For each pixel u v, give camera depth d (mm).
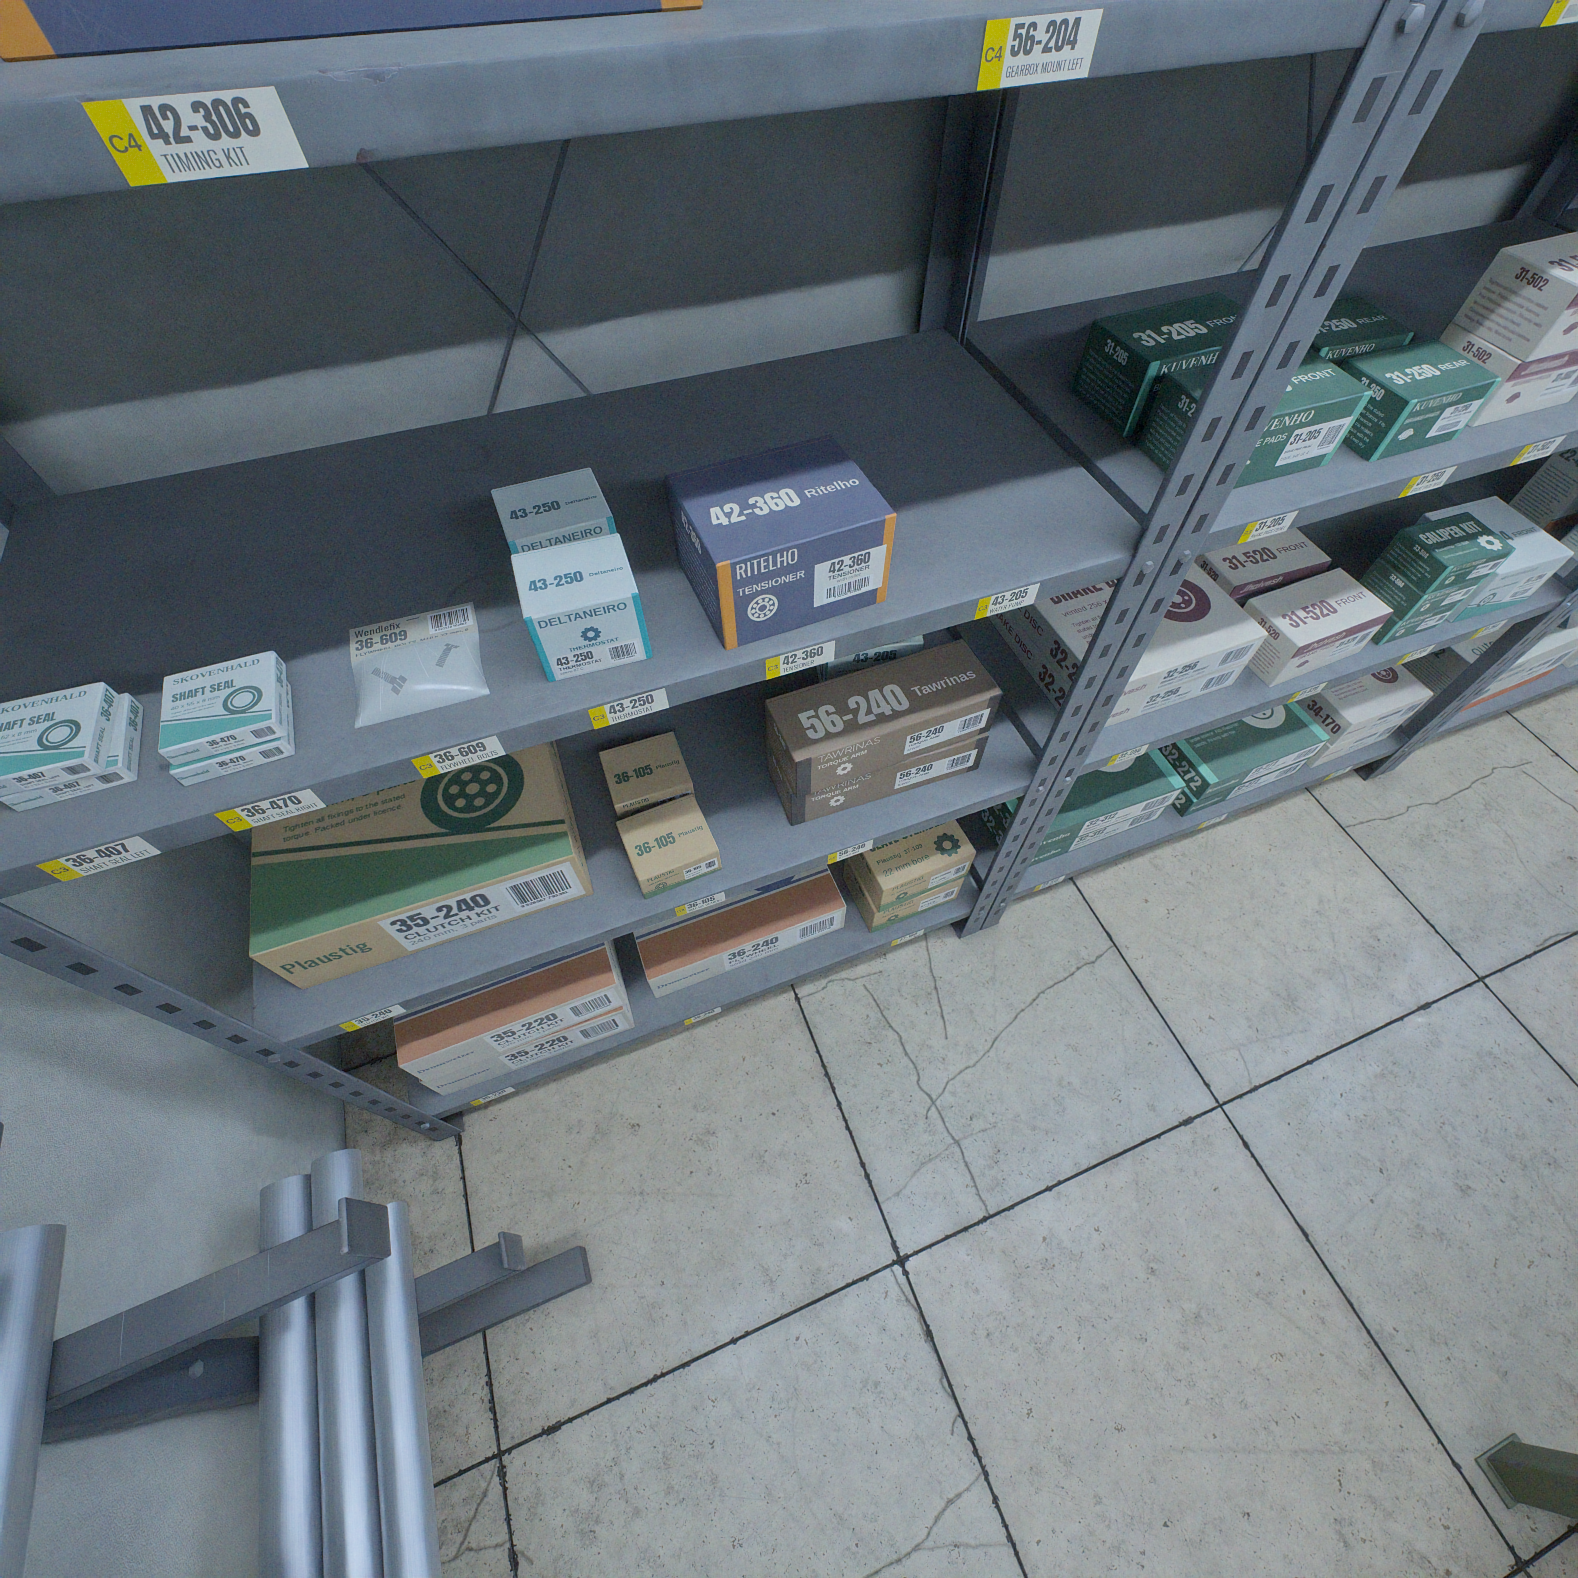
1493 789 1655
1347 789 1650
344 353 754
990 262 930
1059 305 1011
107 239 630
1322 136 479
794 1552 974
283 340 728
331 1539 690
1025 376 872
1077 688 851
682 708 1080
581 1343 1091
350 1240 517
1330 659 1133
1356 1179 1223
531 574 571
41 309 648
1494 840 1583
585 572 573
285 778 549
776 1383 1069
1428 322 958
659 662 617
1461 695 1430
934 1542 980
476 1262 838
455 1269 836
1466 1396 1071
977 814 1456
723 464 618
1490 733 1743
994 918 1426
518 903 870
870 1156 1232
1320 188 470
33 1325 519
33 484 714
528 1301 1085
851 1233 1172
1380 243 1132
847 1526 988
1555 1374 1086
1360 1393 1071
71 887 835
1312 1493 1012
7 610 640
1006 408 834
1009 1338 1101
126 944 890
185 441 762
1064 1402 1061
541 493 626
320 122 290
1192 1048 1336
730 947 1213
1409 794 1645
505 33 311
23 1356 507
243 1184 957
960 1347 1094
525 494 625
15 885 518
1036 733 1064
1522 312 755
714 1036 1336
